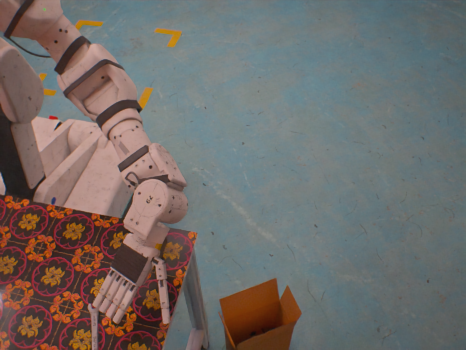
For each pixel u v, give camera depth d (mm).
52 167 1905
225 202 2187
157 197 954
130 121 1062
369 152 2354
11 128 1429
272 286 1482
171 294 1102
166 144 2409
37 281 1124
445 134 2420
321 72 2725
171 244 1184
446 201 2166
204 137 2433
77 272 1139
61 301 1093
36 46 2935
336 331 1808
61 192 1708
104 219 1231
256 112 2535
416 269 1960
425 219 2109
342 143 2393
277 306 1558
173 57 2829
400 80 2677
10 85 1294
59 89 2680
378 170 2284
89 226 1219
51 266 1149
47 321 1062
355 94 2610
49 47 1070
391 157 2332
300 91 2630
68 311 1078
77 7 3191
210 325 1834
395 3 3158
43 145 1836
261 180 2260
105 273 1137
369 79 2684
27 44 2952
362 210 2146
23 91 1357
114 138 1054
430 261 1980
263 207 2167
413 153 2346
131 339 1037
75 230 1212
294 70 2738
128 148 1031
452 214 2121
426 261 1981
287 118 2505
